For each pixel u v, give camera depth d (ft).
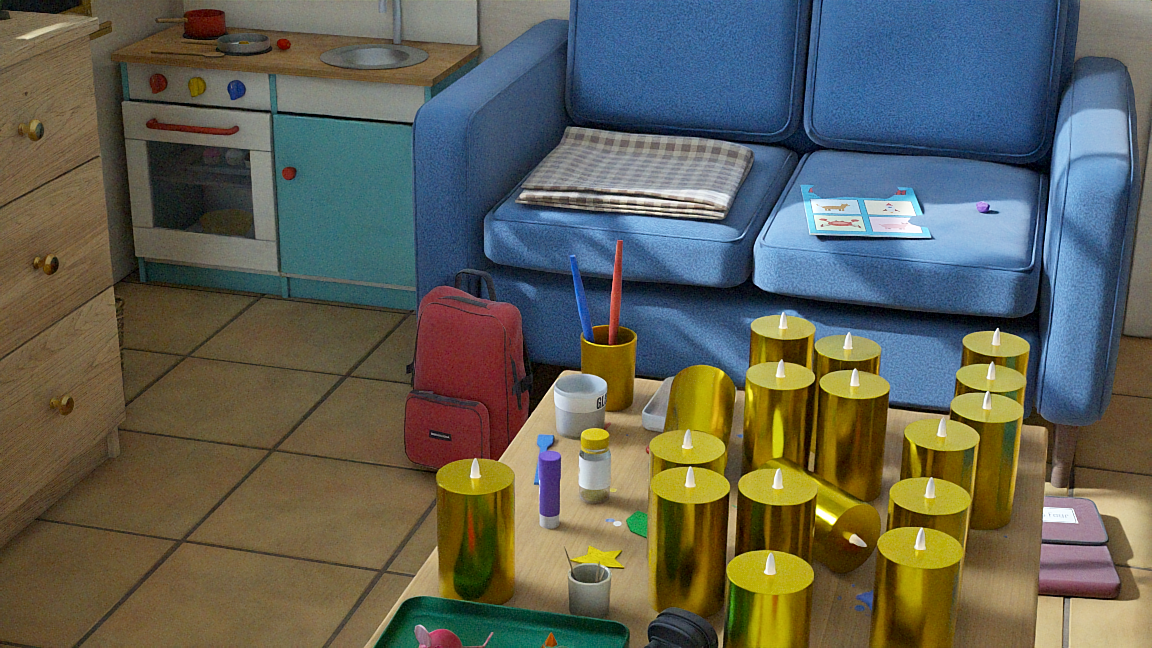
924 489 5.385
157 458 10.113
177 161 12.857
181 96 12.136
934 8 10.683
